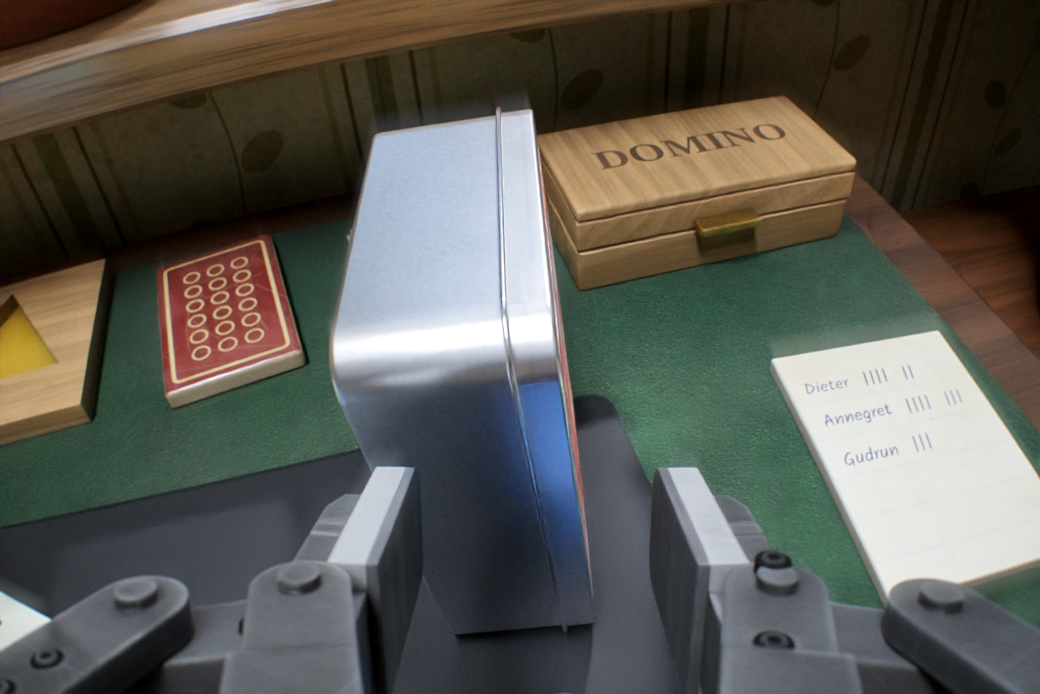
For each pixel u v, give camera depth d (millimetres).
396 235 159
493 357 136
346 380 138
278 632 77
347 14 262
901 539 228
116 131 361
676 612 107
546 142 342
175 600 82
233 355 302
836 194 330
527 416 145
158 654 76
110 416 294
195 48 254
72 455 280
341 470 265
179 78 260
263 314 319
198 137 377
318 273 352
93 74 249
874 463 250
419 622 223
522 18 280
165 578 86
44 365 312
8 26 244
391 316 141
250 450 279
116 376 311
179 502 258
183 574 237
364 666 92
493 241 153
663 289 329
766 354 298
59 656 69
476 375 137
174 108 363
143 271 363
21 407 284
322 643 75
